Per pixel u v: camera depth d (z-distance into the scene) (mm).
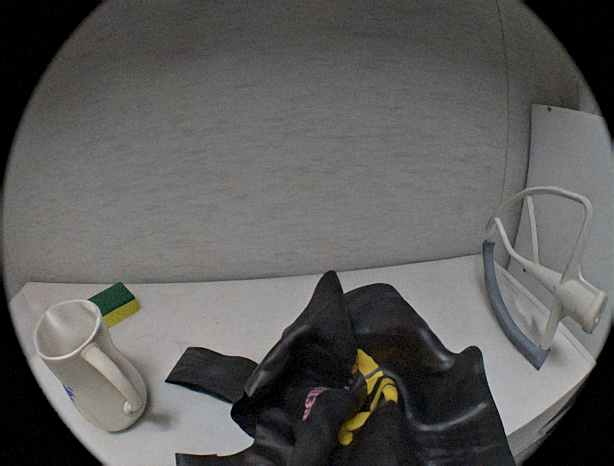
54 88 232
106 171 305
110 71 251
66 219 318
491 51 296
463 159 363
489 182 383
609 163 189
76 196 309
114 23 219
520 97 327
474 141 354
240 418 178
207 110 300
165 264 371
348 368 196
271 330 294
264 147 328
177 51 262
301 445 100
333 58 293
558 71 307
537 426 216
